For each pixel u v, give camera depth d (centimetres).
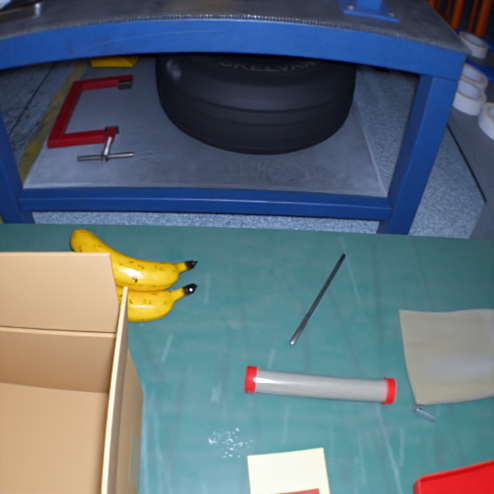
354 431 43.9
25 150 106.7
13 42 52.9
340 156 86.6
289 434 43.6
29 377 42.6
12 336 36.7
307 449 42.6
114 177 79.8
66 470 38.9
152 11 53.3
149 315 49.3
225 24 53.9
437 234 93.9
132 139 87.3
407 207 77.0
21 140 109.8
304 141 80.7
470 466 38.8
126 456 35.0
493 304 54.7
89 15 53.4
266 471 40.8
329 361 49.1
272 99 73.3
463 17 207.1
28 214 82.1
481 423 43.9
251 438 43.2
